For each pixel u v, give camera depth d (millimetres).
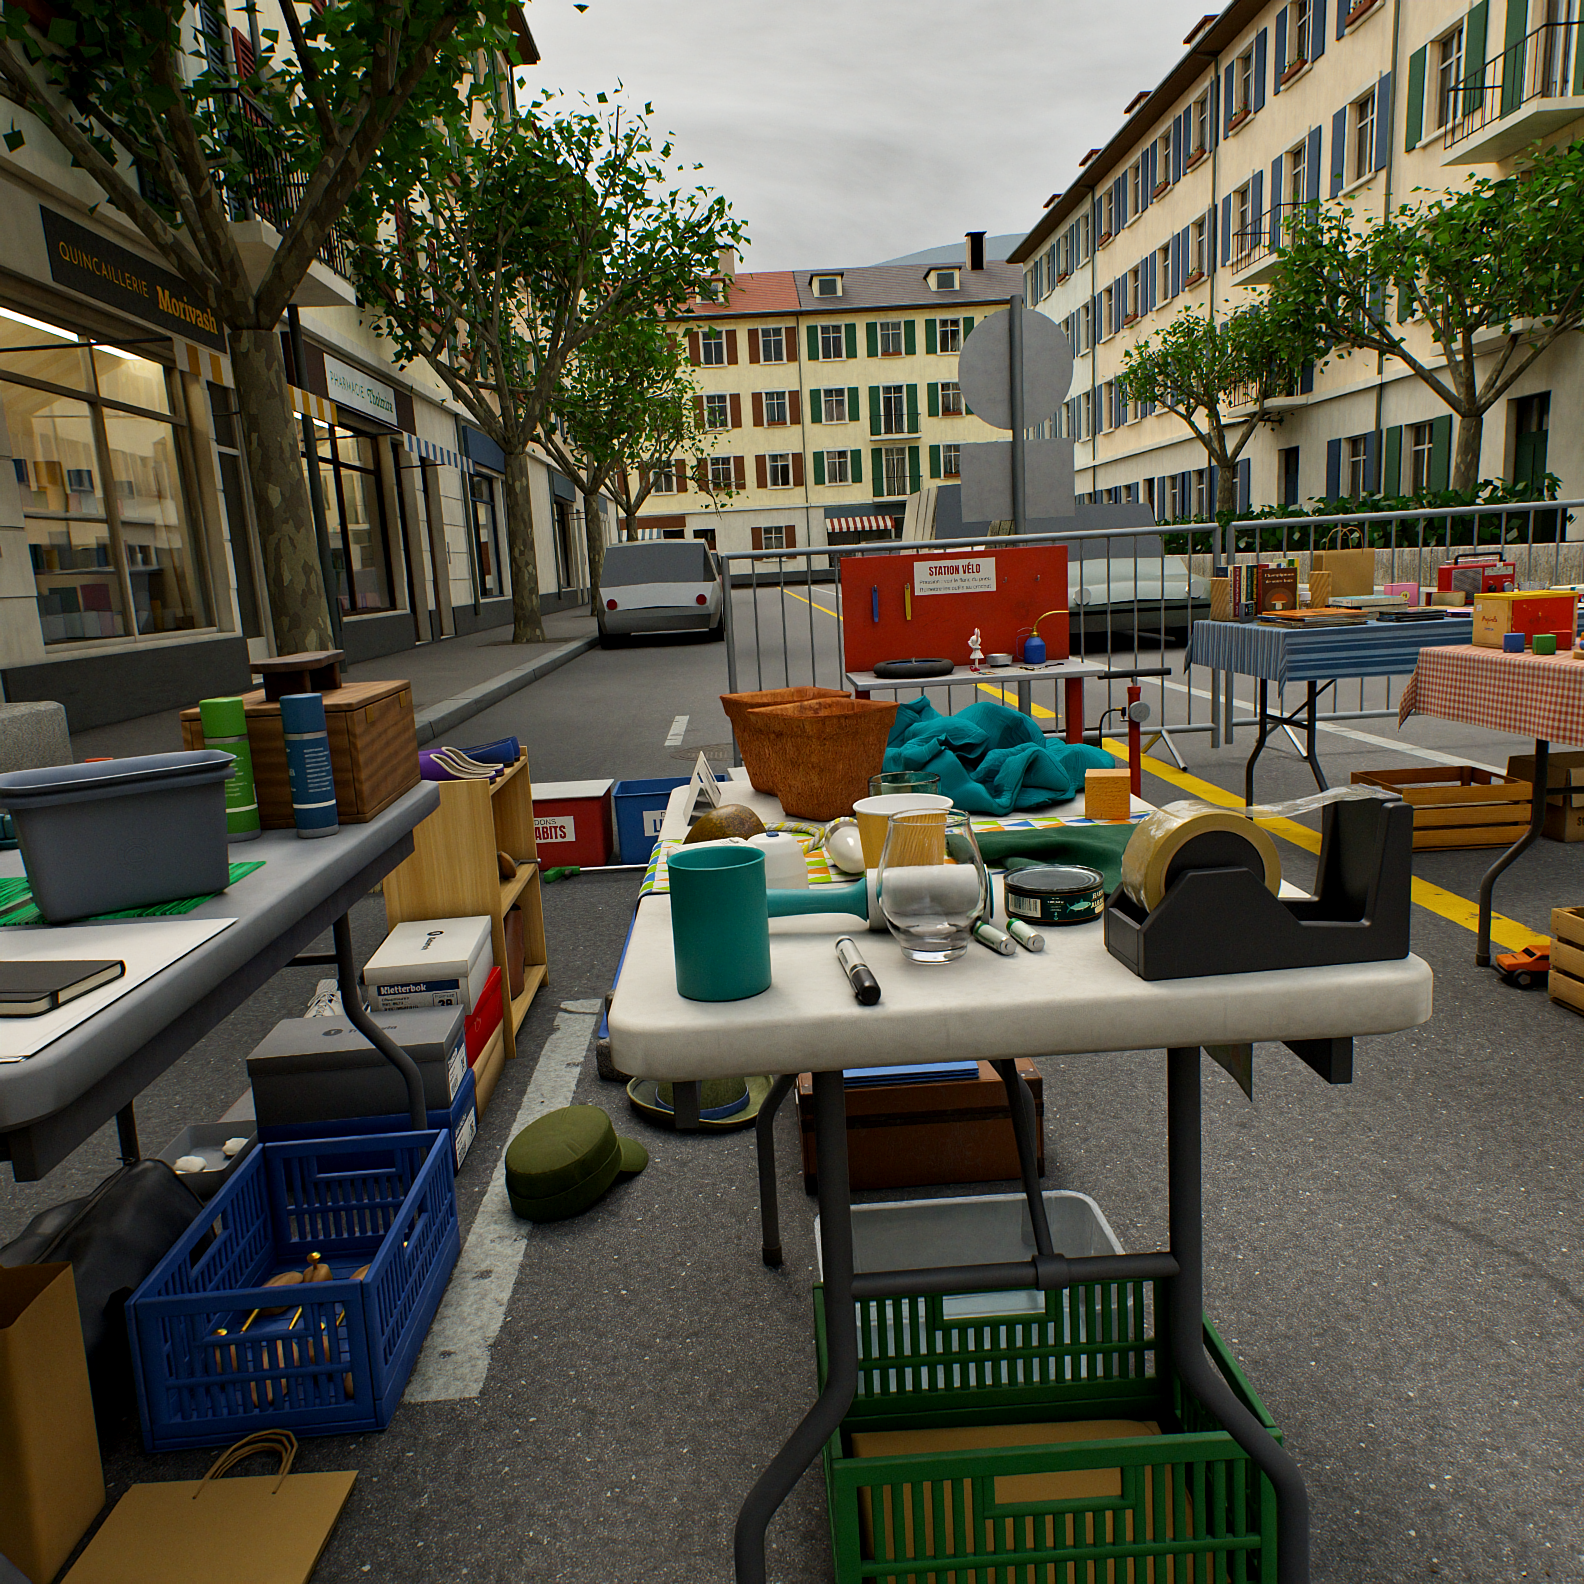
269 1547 1380
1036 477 6594
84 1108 998
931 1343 1474
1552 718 2559
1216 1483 1191
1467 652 2874
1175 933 903
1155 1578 1207
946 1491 1361
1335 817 977
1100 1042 889
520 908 3121
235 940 1196
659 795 4449
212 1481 1485
